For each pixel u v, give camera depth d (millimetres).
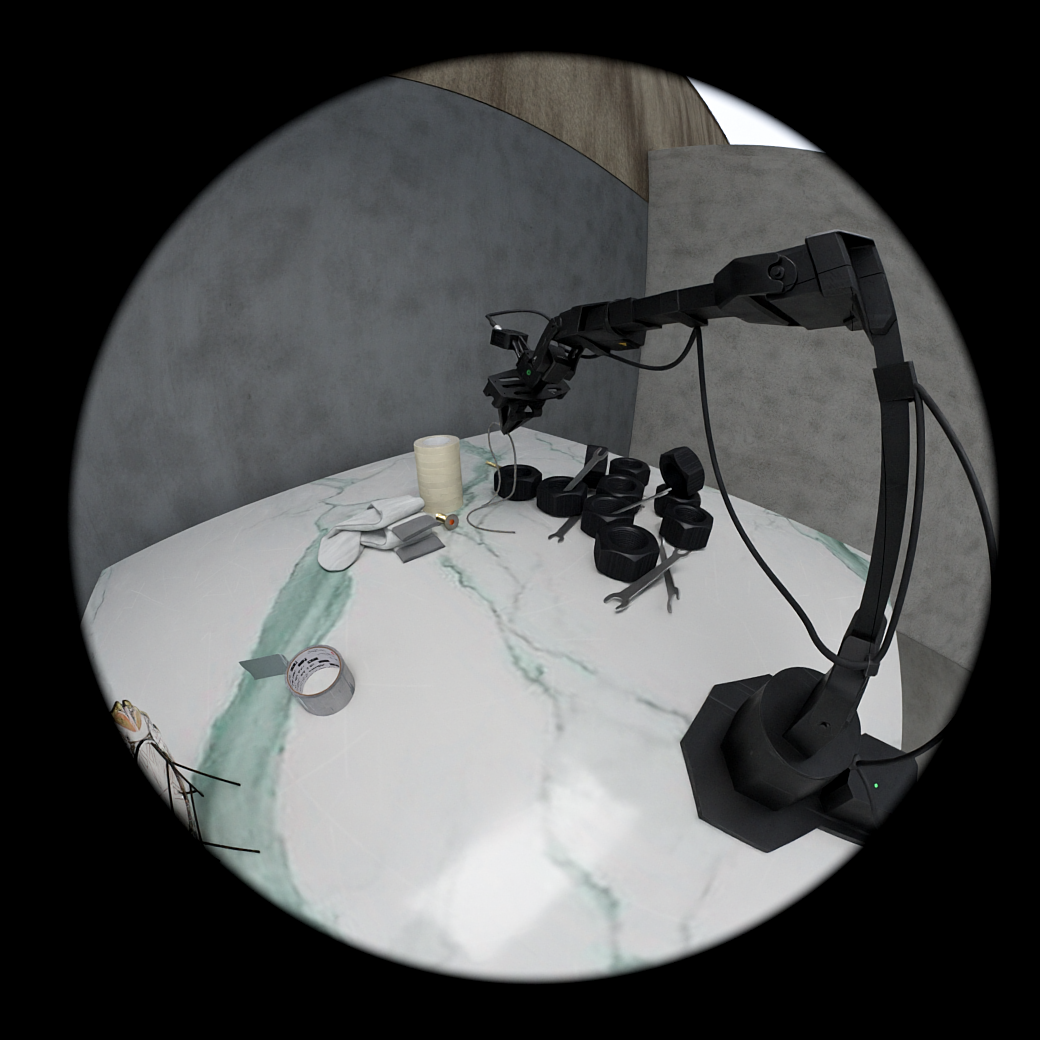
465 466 895
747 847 151
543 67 526
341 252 642
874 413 1070
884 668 278
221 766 174
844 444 1258
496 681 336
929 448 857
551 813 210
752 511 718
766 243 1112
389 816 192
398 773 231
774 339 1348
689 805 203
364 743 251
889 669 274
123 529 424
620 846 178
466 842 182
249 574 447
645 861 163
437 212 765
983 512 52
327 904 99
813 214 821
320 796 191
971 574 706
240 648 315
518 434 1193
